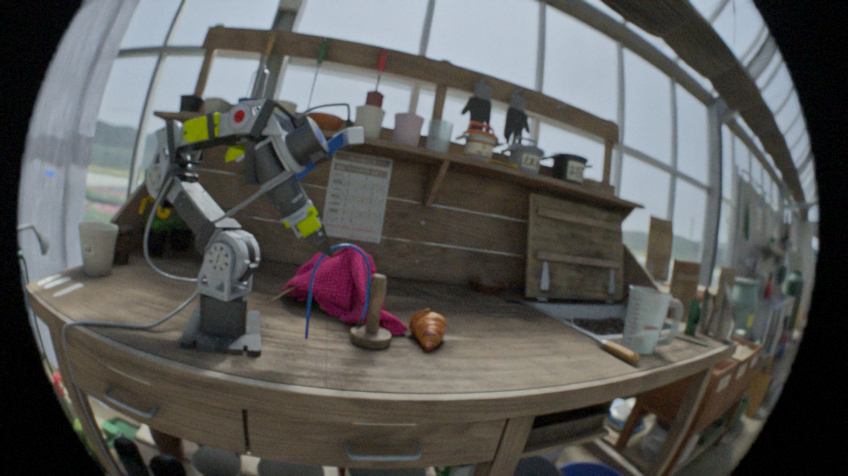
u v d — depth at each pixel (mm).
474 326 789
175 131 454
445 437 498
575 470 1026
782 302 1629
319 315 688
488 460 525
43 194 642
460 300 1040
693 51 1362
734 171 2116
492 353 625
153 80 1090
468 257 1303
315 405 387
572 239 1223
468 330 753
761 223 2139
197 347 402
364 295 648
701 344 701
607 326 1055
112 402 349
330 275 700
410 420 419
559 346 698
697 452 901
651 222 1584
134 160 1099
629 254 1316
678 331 864
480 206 1301
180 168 480
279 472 601
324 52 1092
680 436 753
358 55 1157
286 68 1226
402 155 1114
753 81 1290
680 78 1773
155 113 815
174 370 338
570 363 598
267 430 427
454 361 566
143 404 370
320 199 1158
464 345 652
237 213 1089
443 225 1270
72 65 629
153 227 780
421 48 1374
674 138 1829
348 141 503
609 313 1209
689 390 791
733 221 1949
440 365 541
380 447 472
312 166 511
